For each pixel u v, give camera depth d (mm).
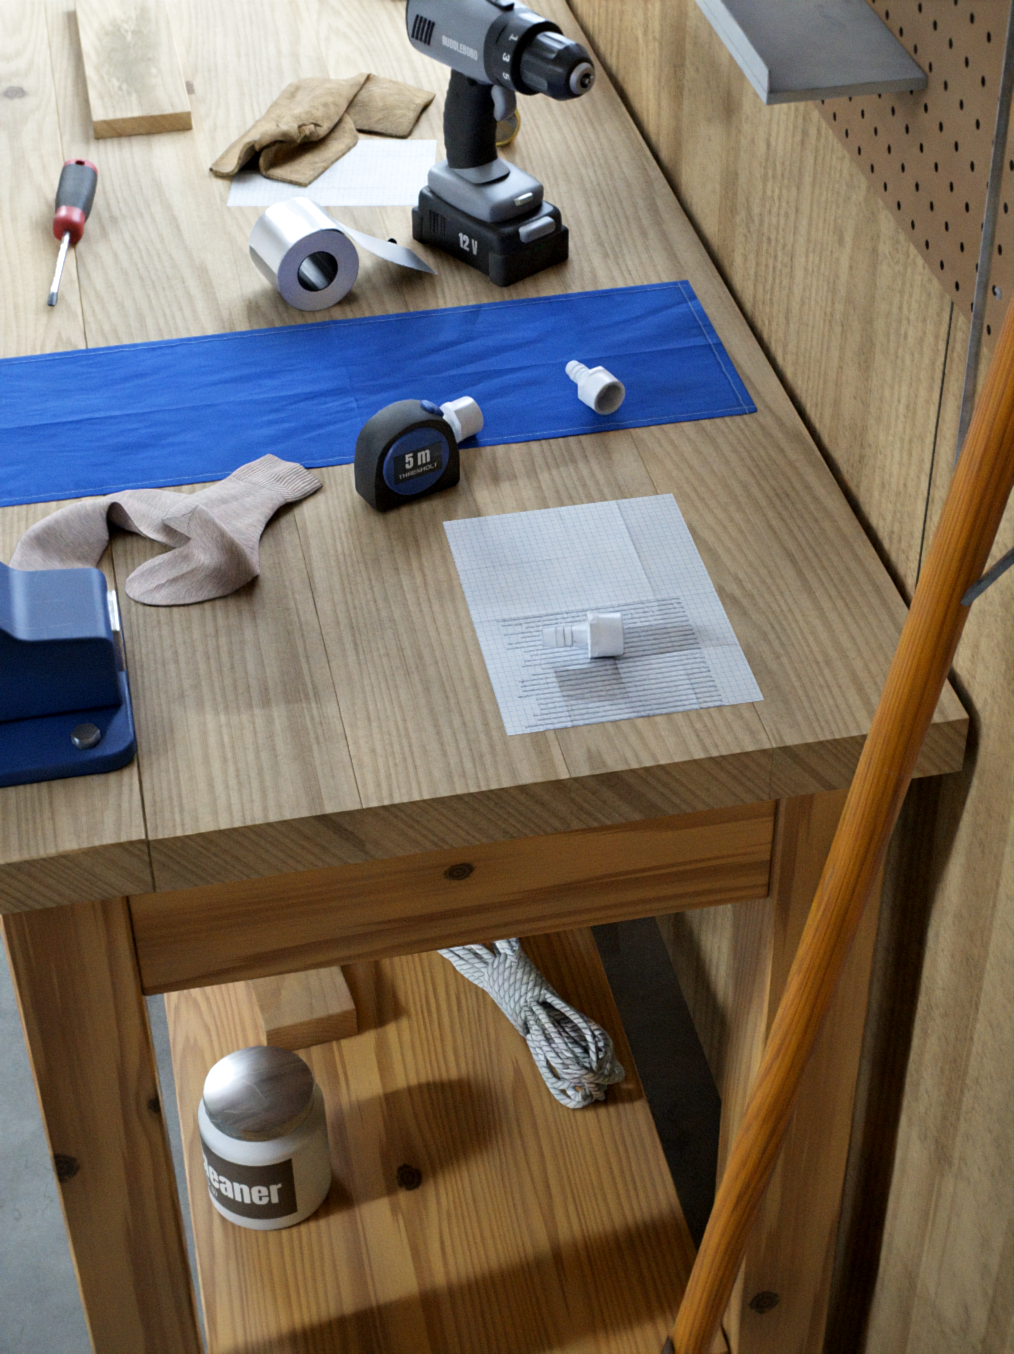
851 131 1474
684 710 1458
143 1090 1551
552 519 1622
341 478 1666
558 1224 2004
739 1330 1877
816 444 1724
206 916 1473
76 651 1410
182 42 2260
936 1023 1633
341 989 2171
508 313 1844
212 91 2173
